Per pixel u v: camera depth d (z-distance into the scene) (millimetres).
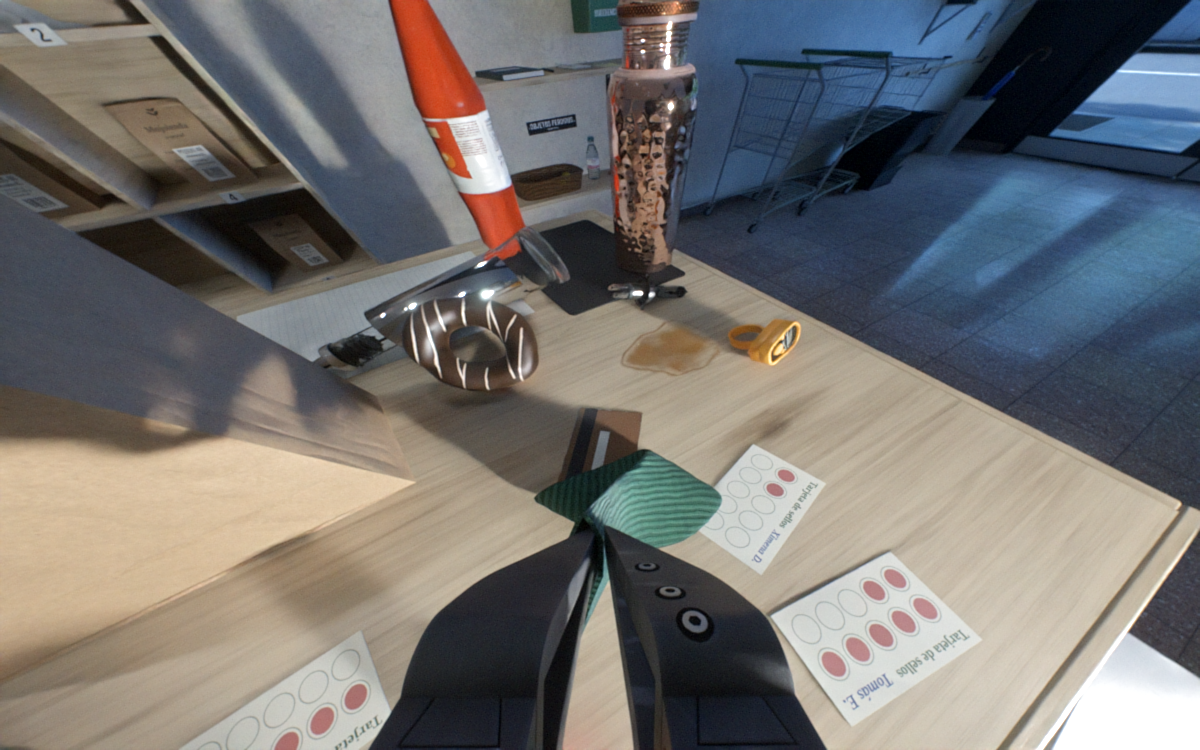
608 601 188
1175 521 201
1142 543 194
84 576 145
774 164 2450
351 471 188
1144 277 1701
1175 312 1521
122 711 167
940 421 254
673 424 264
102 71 873
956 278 1772
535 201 1564
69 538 124
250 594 199
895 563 193
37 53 814
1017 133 2830
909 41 2135
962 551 196
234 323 188
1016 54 2605
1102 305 1576
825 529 207
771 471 233
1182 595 842
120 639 187
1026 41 2538
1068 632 170
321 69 1057
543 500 214
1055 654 164
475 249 473
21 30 644
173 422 113
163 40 880
